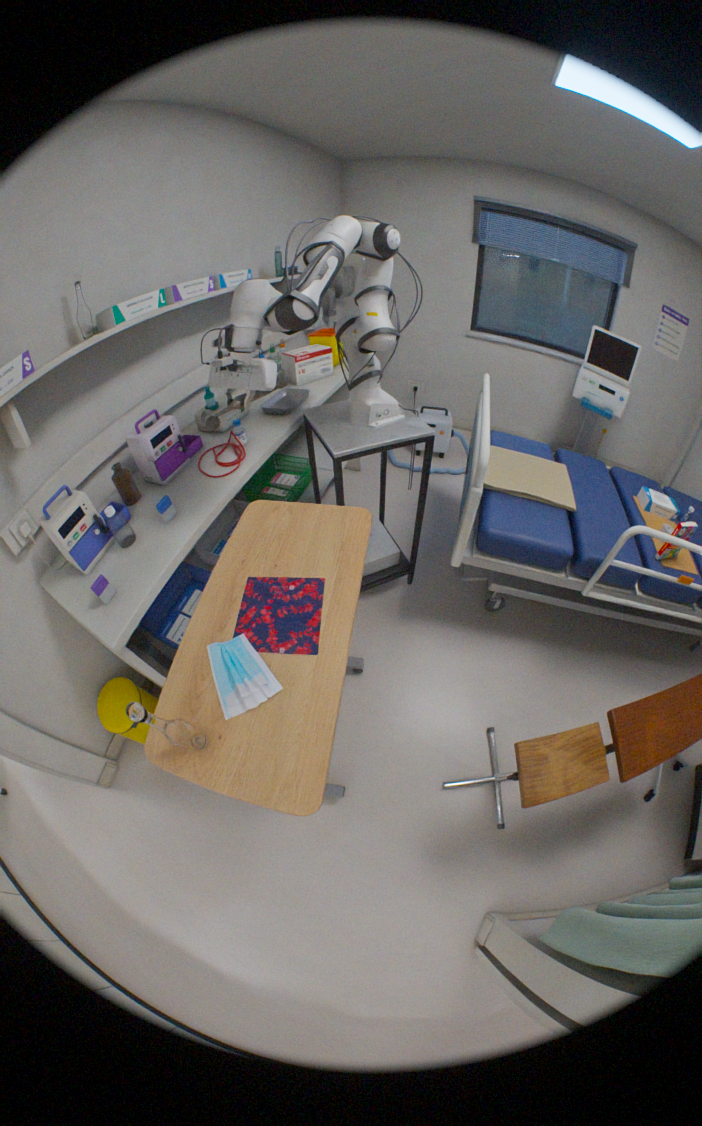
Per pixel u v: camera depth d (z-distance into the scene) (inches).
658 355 68.27
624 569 40.79
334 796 42.48
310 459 55.47
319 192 54.44
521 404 104.02
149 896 22.61
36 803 26.12
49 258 12.81
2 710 18.66
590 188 37.60
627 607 53.86
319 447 85.30
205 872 29.84
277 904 27.81
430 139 35.46
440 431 96.29
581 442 86.38
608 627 61.97
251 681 23.78
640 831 29.57
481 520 48.20
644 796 34.20
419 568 74.31
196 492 37.55
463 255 72.46
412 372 109.03
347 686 55.99
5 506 20.90
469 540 51.80
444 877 32.09
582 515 47.81
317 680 24.42
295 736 21.28
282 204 46.09
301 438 88.85
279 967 17.51
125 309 24.69
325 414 47.57
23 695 23.23
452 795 42.24
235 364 24.99
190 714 21.59
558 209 48.94
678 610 41.46
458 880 31.43
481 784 43.12
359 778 44.74
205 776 18.34
